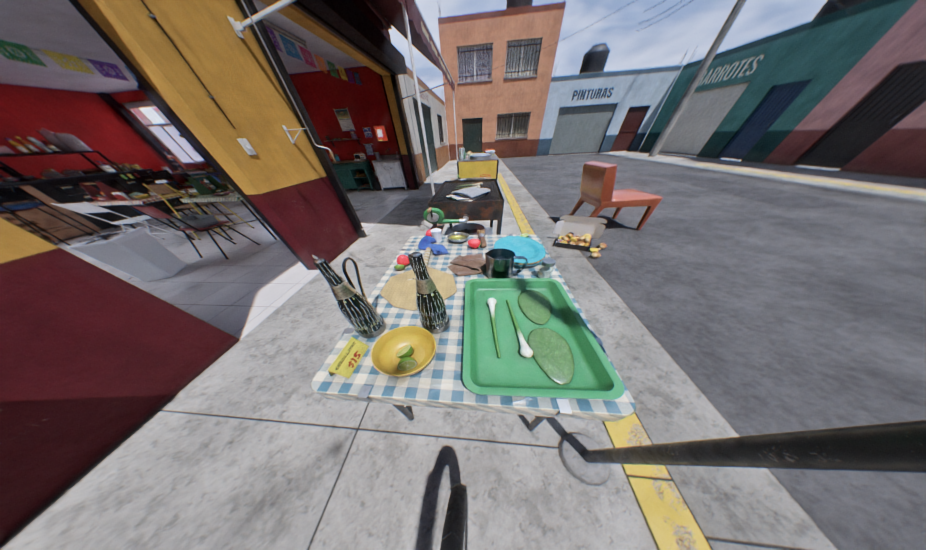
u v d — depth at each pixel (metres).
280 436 0.921
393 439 0.890
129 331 0.957
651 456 0.472
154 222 3.999
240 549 0.666
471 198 1.400
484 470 0.792
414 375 0.438
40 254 0.761
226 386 1.131
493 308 0.570
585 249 2.153
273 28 2.425
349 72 3.654
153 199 2.657
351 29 2.144
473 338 0.492
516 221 3.010
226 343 1.328
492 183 1.892
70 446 0.821
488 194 1.549
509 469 0.791
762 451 0.288
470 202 1.332
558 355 0.449
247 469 0.832
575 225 2.227
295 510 0.731
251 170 1.463
